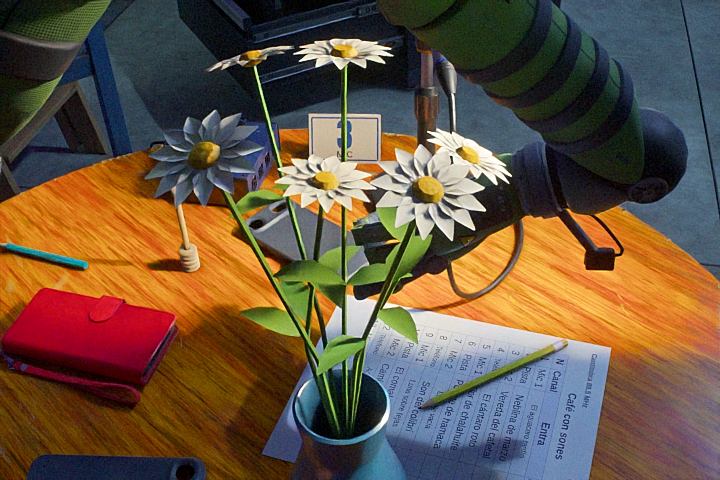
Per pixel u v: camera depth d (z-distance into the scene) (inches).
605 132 24.83
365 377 22.25
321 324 20.61
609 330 34.12
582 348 33.38
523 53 22.36
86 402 31.96
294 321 18.14
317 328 34.76
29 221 40.82
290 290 20.12
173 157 13.96
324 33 97.88
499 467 29.22
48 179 95.47
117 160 44.64
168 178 13.74
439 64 32.60
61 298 35.33
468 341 33.90
